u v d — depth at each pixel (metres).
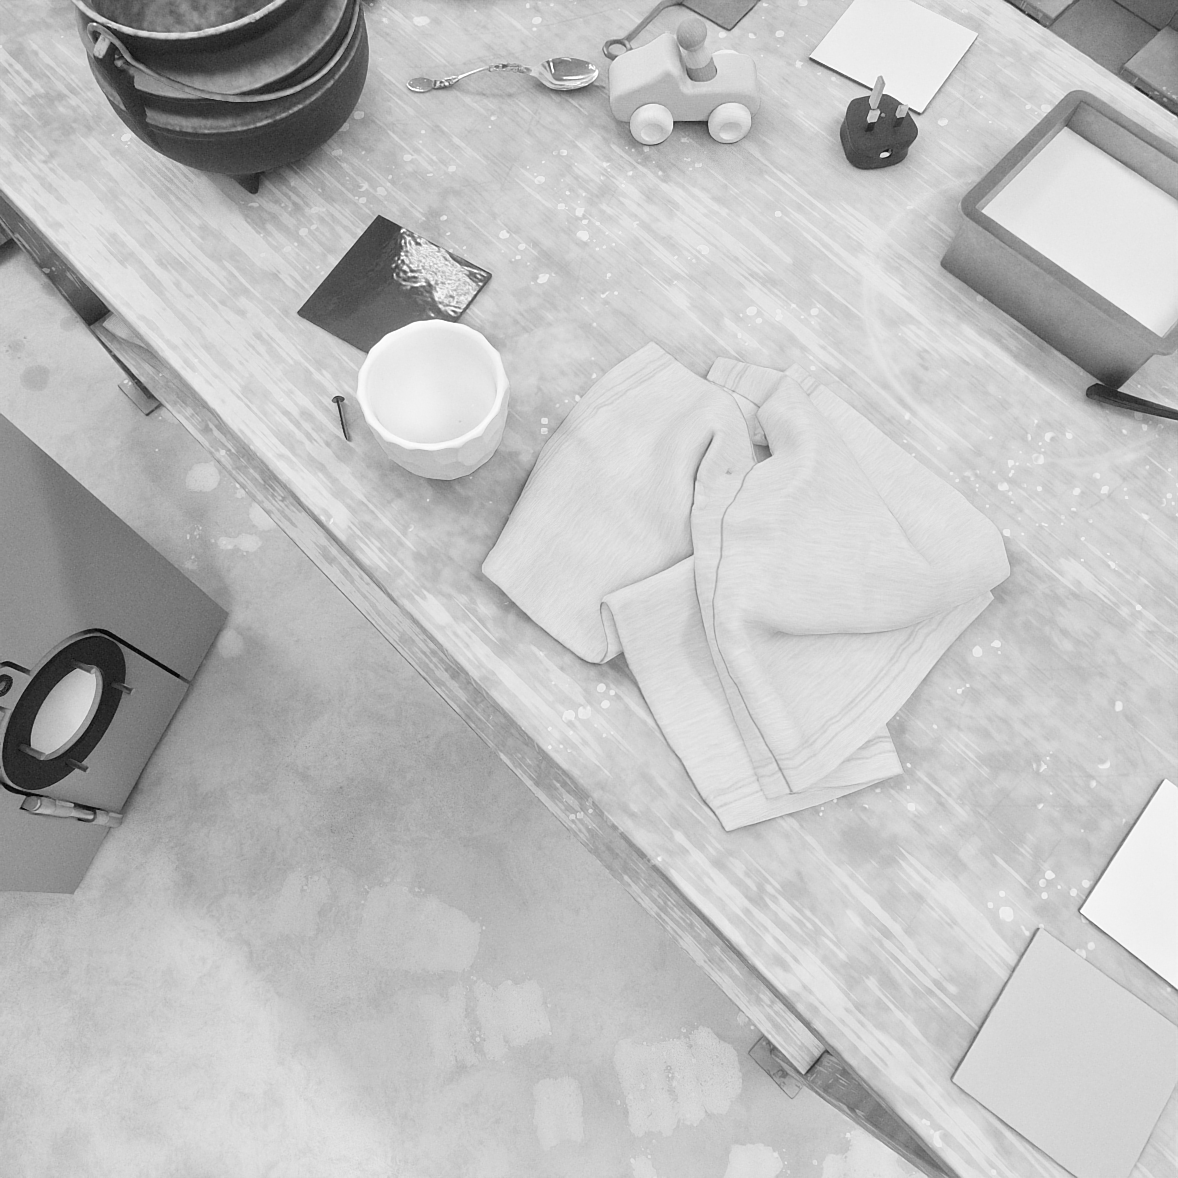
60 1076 1.288
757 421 0.636
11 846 1.144
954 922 0.555
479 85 0.754
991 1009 0.539
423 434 0.644
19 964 1.333
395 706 1.455
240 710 1.451
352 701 1.457
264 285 0.692
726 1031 1.312
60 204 0.715
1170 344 0.610
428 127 0.740
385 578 0.621
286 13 0.593
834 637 0.596
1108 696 0.599
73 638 1.110
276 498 1.324
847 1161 1.262
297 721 1.446
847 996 0.542
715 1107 1.282
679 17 0.779
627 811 0.574
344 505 0.637
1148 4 1.931
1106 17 1.918
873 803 0.577
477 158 0.731
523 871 1.378
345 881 1.372
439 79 0.752
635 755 0.585
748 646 0.573
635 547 0.618
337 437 0.653
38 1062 1.293
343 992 1.325
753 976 1.131
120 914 1.355
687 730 0.585
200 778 1.418
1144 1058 0.529
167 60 0.592
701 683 0.594
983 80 0.760
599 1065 1.297
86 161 0.728
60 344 1.655
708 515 0.593
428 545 0.628
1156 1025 0.534
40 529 0.987
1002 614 0.616
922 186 0.725
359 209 0.715
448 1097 1.283
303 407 0.661
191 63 0.592
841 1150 1.266
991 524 0.615
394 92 0.751
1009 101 0.753
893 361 0.676
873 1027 0.537
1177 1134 0.520
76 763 1.175
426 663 1.250
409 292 0.687
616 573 0.610
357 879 1.373
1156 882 0.559
